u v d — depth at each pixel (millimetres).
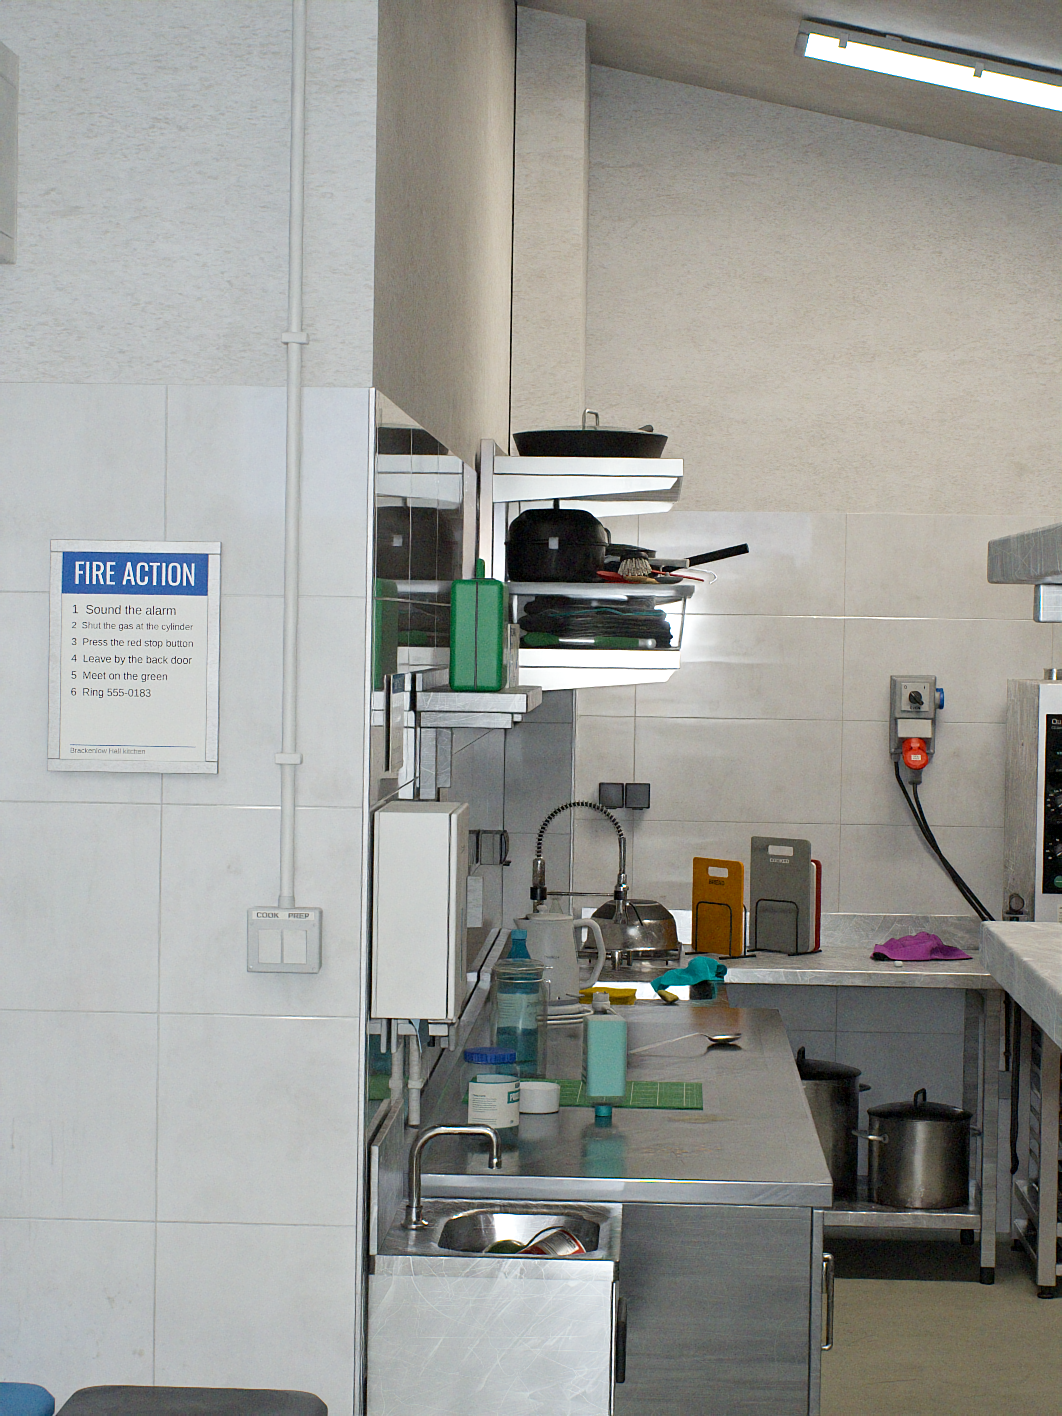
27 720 4361
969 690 8778
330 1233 4361
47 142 4343
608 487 6764
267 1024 4357
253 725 4347
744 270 8780
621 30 8189
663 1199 4910
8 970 4371
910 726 8694
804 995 8821
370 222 4323
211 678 4332
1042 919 7999
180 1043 4363
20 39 4341
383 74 4417
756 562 8795
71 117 4340
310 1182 4360
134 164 4338
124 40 4334
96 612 4339
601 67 8783
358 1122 4354
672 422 8800
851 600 8786
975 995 8731
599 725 8827
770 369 8784
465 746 6540
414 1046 5083
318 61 4321
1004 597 8767
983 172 8743
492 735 7580
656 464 6755
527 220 8175
